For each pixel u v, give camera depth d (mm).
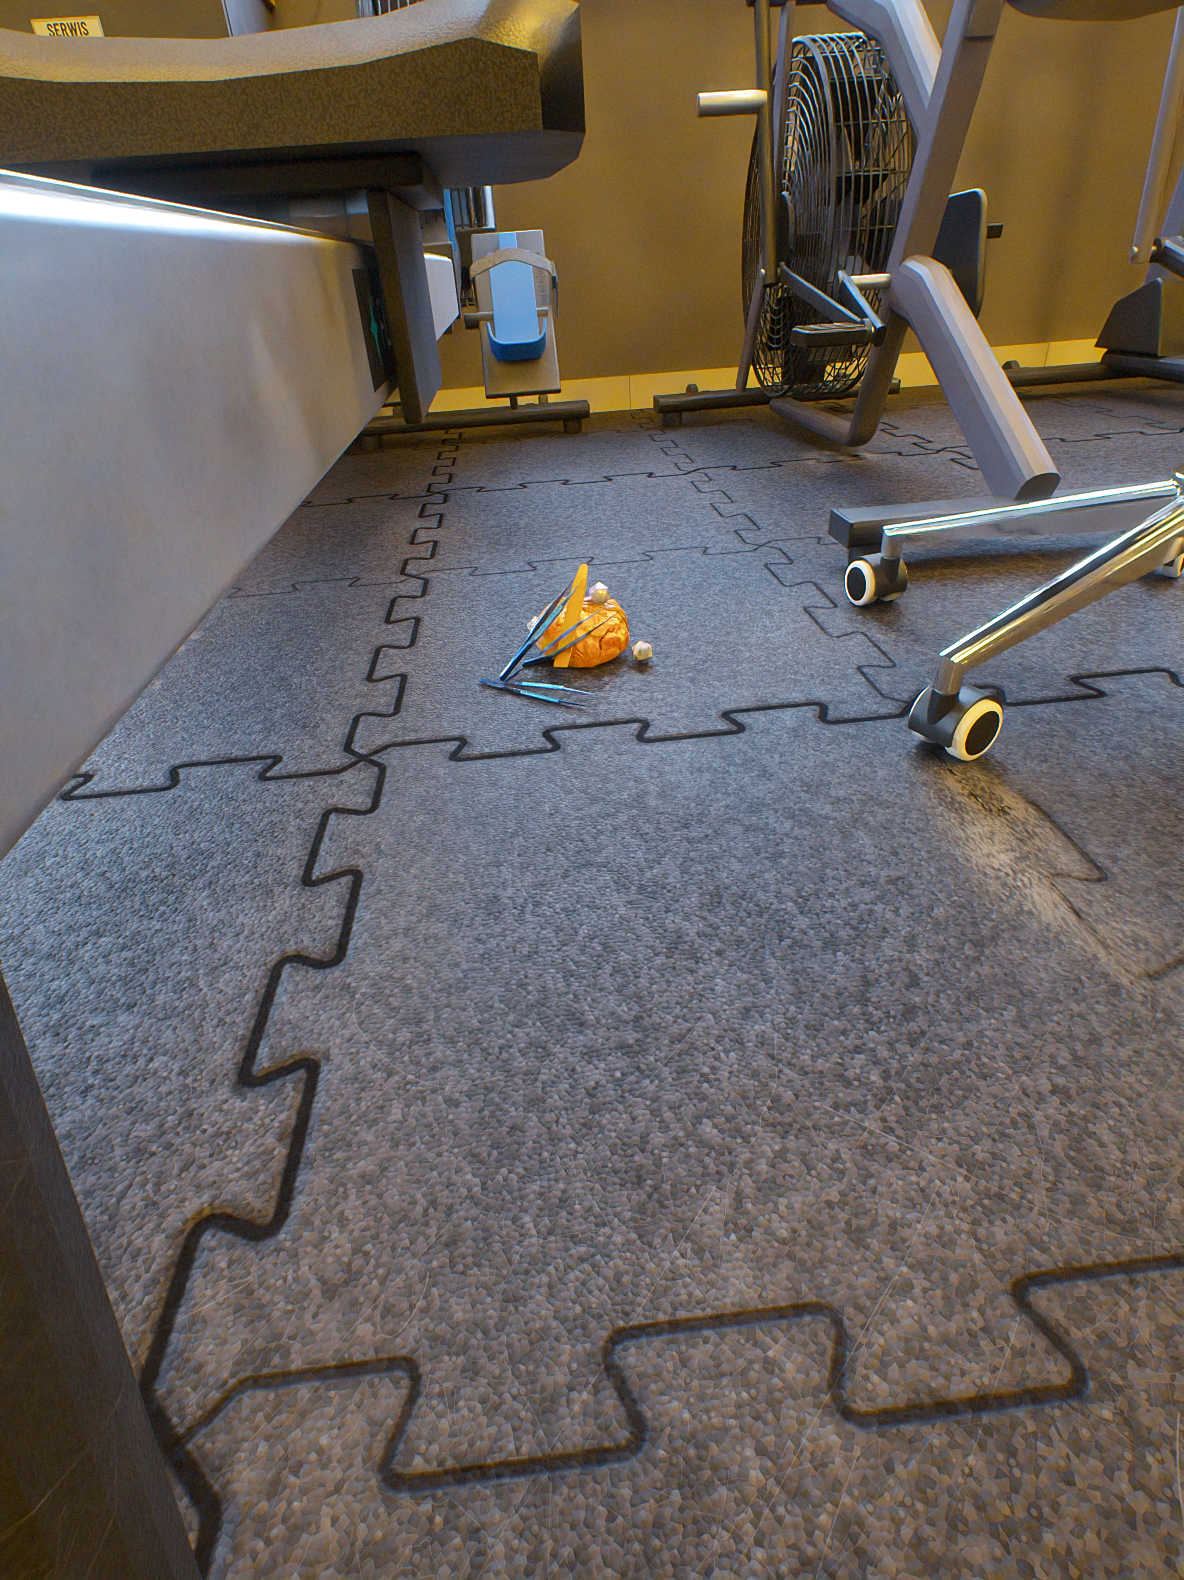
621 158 1959
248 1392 310
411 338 415
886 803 608
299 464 241
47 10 1413
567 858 576
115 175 362
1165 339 1795
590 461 1707
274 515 212
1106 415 1783
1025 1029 429
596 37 1835
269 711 803
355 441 2093
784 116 1506
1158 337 1796
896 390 1981
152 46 323
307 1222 365
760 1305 325
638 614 960
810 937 495
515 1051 437
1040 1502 269
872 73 1357
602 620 840
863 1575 257
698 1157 379
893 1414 292
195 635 988
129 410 138
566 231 2028
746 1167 374
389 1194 373
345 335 330
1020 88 1956
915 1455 282
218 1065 441
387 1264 347
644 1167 377
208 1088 429
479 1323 325
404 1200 371
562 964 489
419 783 672
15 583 103
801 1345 312
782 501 1346
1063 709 710
